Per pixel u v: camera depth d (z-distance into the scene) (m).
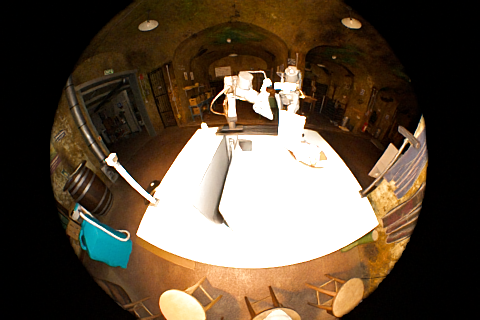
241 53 3.269
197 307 0.175
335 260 0.482
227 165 0.406
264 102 0.398
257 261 0.258
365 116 1.936
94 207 0.559
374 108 2.298
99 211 0.643
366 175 1.193
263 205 0.432
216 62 3.800
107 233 0.369
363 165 1.404
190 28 0.982
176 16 0.579
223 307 0.317
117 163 0.231
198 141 0.877
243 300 0.380
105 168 1.089
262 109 0.409
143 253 0.593
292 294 0.359
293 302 0.286
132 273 0.341
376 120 2.267
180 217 0.389
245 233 0.344
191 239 0.319
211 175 0.250
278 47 1.689
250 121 2.856
